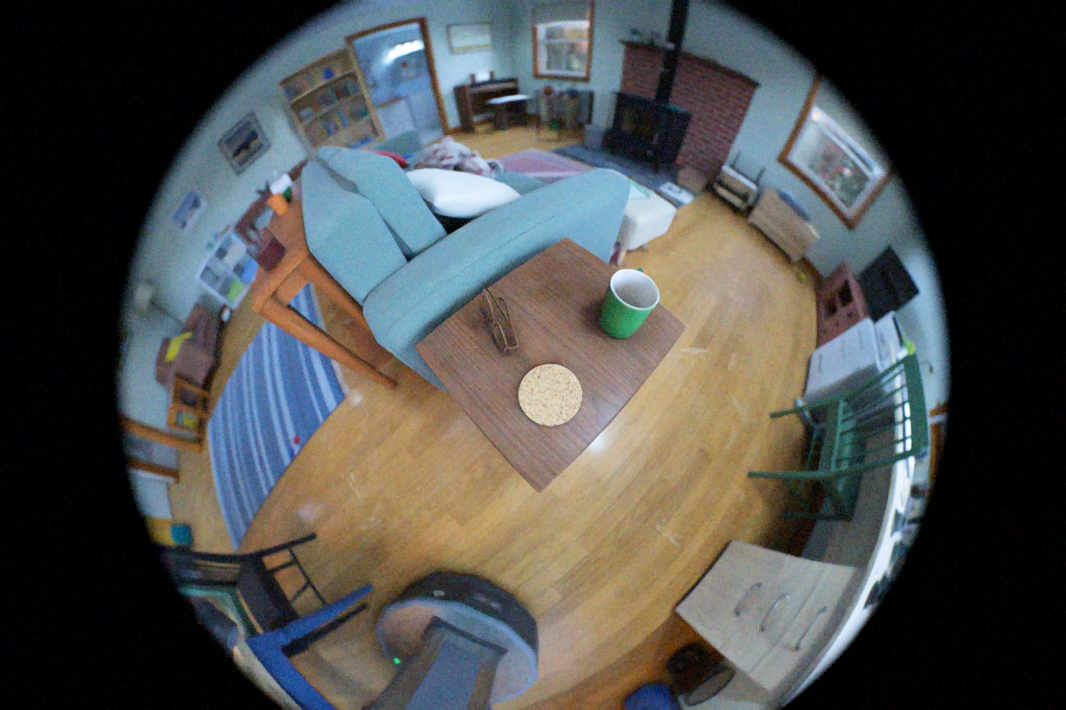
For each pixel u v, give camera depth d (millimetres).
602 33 720
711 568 636
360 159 259
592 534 750
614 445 866
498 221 466
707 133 1226
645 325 410
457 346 403
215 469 722
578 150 1828
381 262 400
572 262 466
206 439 810
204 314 885
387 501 795
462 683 222
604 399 365
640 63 921
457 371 387
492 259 459
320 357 1035
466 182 495
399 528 756
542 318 418
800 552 485
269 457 822
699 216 1419
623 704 331
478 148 1937
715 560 648
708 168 1559
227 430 859
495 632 425
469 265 436
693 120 1206
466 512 790
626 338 401
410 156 1070
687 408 902
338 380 989
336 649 410
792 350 986
